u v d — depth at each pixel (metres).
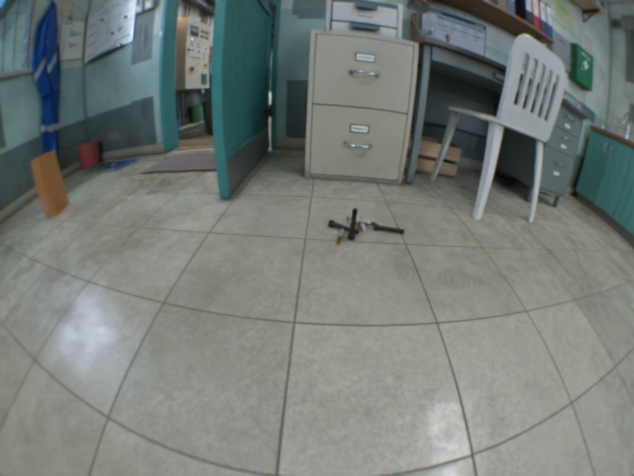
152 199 0.913
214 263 0.594
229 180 0.888
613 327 0.305
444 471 0.189
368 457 0.233
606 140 0.966
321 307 0.497
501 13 0.782
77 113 1.281
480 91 1.284
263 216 0.817
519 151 1.207
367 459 0.230
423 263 0.635
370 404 0.313
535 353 0.343
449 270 0.609
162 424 0.236
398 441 0.252
